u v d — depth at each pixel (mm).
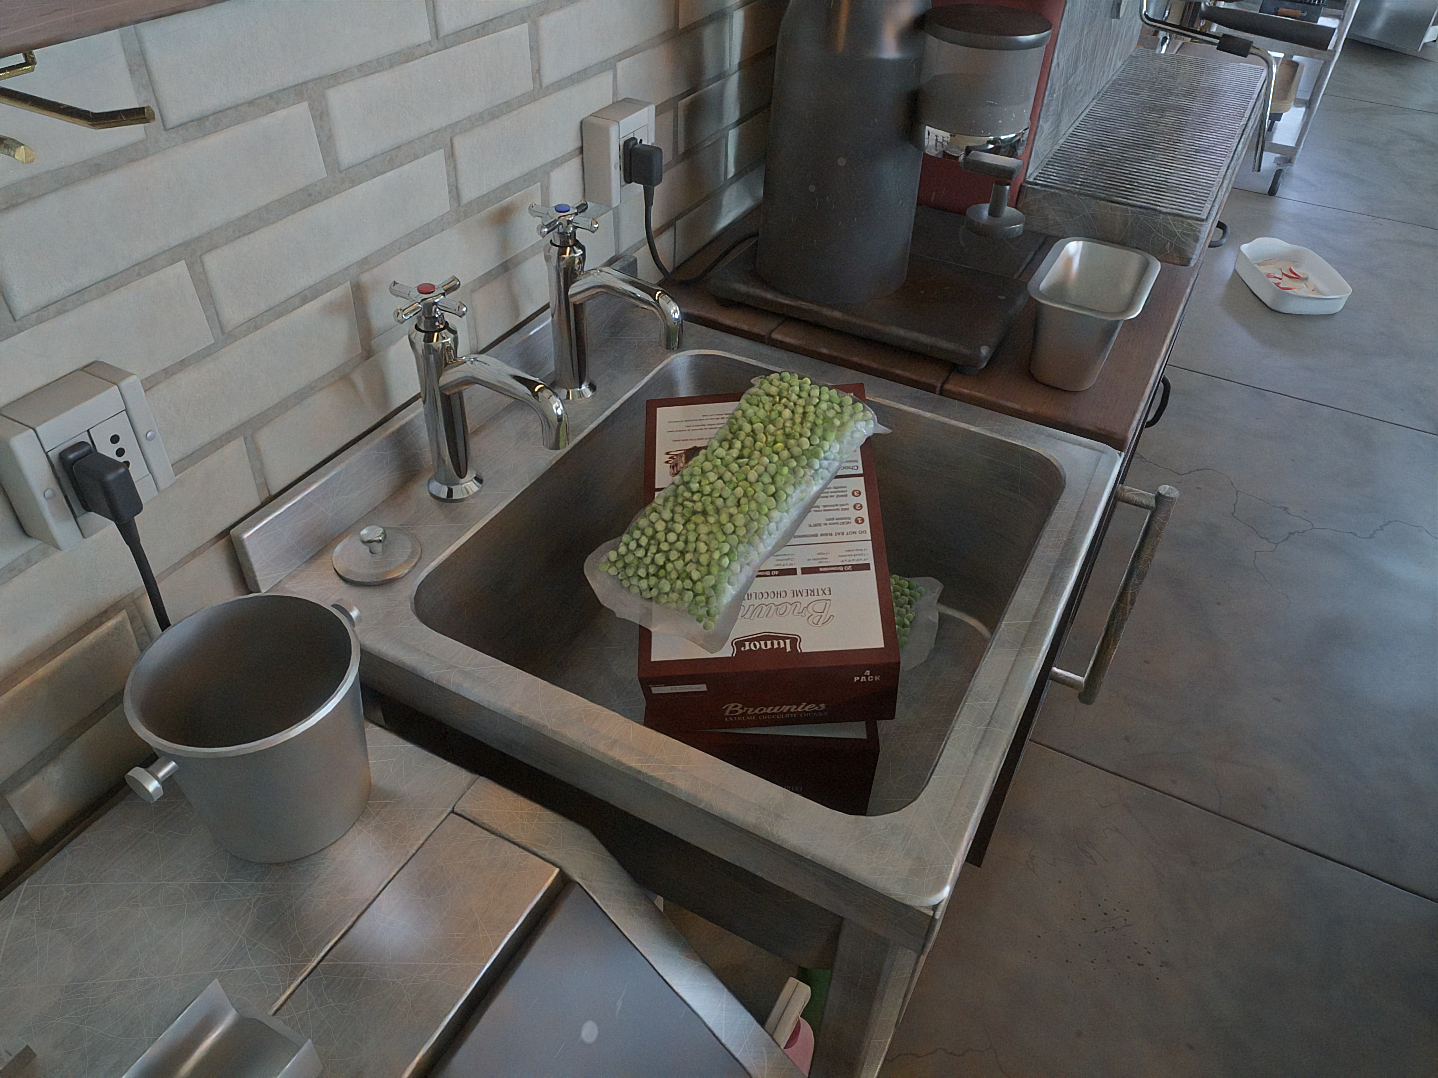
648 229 1044
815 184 1043
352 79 732
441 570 837
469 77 834
